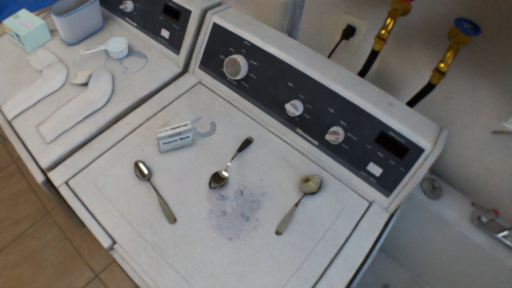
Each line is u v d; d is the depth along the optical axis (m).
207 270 0.628
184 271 0.627
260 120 0.875
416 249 0.856
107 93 0.926
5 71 1.021
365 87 0.726
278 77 0.812
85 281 1.424
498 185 0.709
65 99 0.934
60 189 0.745
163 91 0.945
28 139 0.842
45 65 1.015
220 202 0.724
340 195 0.729
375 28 0.759
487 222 0.689
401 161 0.659
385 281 0.914
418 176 0.635
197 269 0.629
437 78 0.612
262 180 0.758
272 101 0.839
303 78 0.770
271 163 0.787
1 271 1.425
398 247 0.910
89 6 1.045
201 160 0.795
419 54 0.705
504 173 0.682
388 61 0.783
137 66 1.018
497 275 0.687
